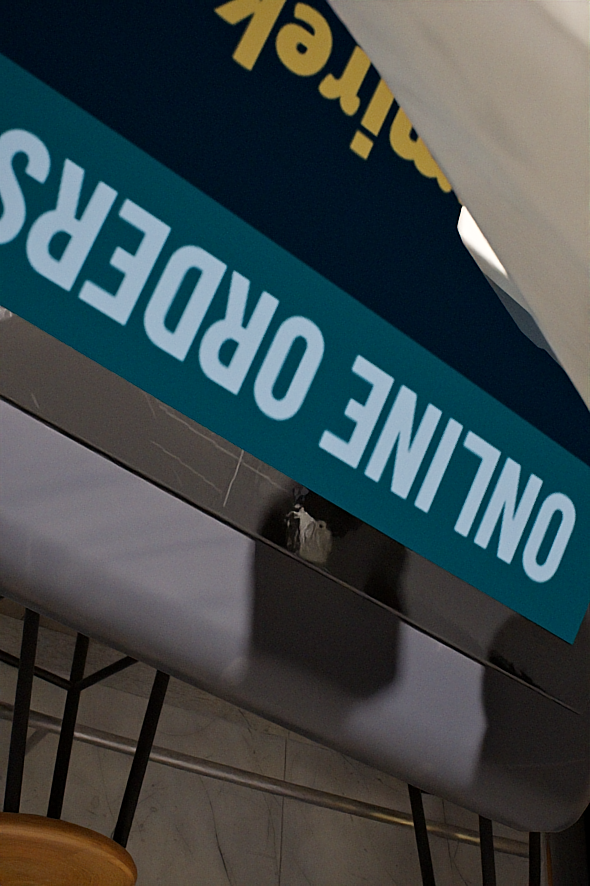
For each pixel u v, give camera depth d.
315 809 2.678
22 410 0.151
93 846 1.867
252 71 0.162
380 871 2.679
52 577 0.155
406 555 0.181
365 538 0.177
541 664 0.196
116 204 0.154
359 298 0.173
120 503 0.158
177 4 0.156
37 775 2.424
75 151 0.150
